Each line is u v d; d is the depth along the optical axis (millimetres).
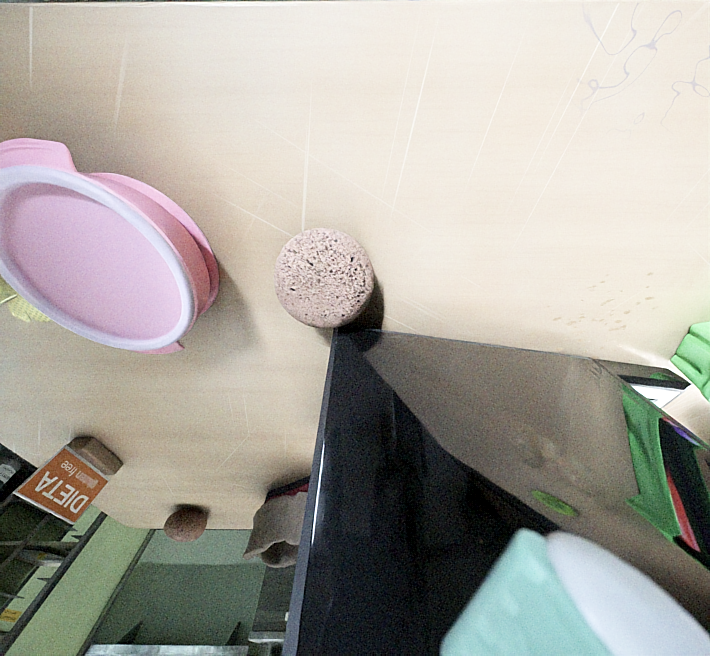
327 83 145
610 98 148
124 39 136
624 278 213
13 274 166
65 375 287
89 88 147
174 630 1953
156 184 175
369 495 106
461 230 192
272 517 391
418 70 142
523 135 158
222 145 162
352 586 82
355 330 219
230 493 465
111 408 321
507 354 224
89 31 134
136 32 134
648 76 142
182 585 2170
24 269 169
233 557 2326
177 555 2344
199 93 148
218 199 180
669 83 144
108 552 1093
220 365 276
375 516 100
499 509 110
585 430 159
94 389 300
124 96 149
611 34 133
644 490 129
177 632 1945
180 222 186
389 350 201
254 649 1869
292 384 293
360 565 87
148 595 2120
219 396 306
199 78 144
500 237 194
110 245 159
